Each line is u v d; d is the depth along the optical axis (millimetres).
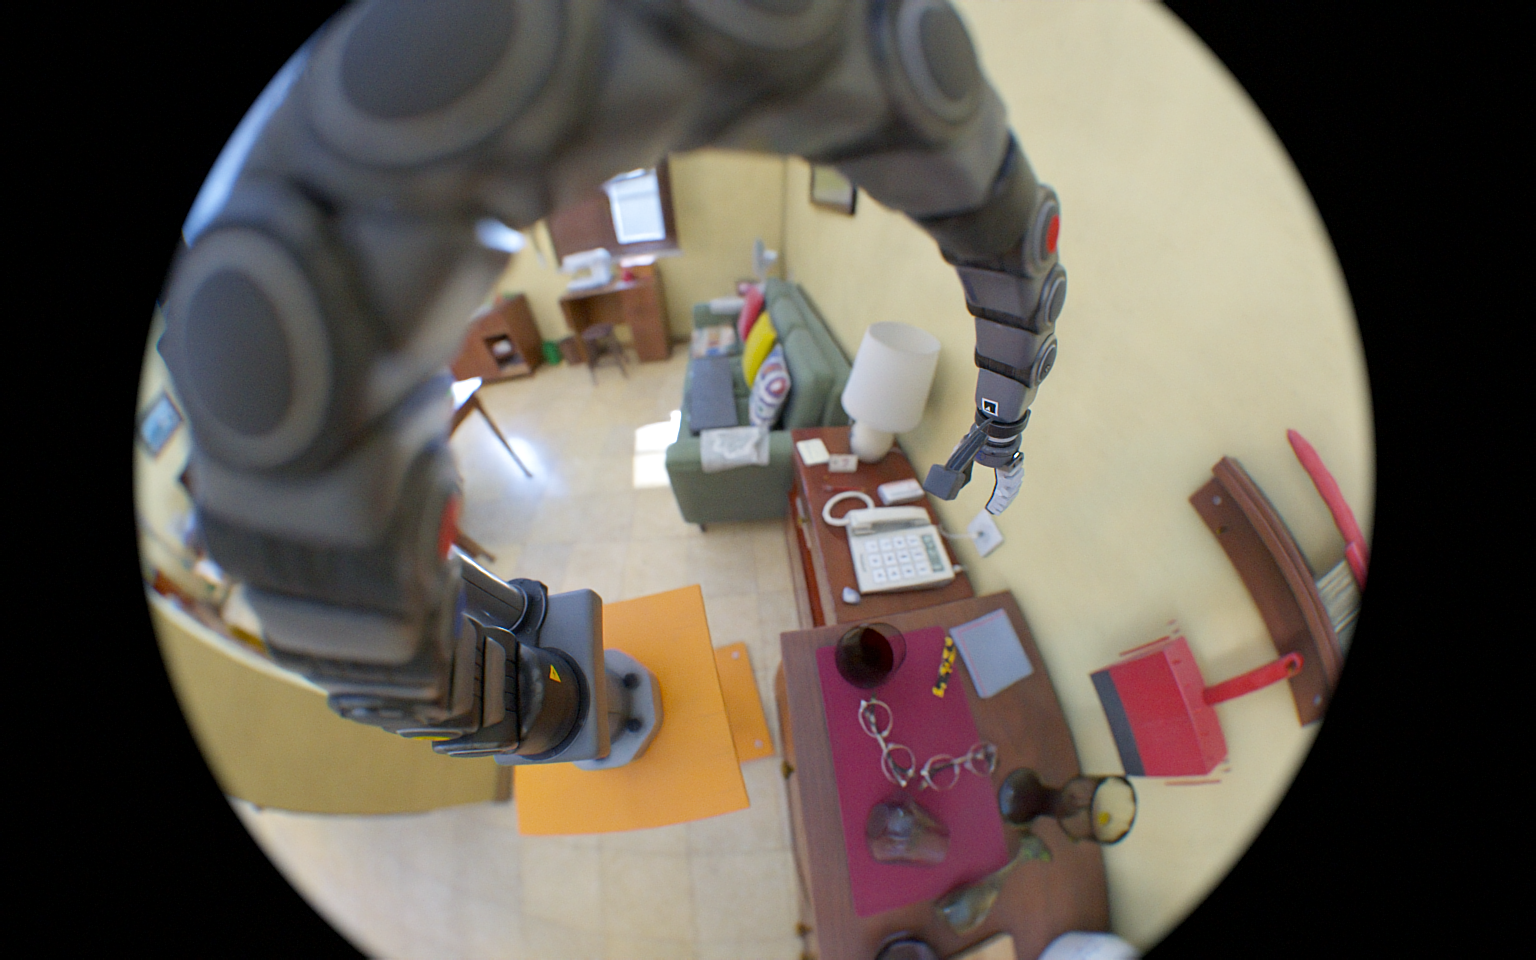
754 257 2361
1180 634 197
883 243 880
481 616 234
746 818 785
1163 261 190
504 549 1500
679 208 2176
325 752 252
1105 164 208
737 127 56
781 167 1997
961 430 662
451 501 74
